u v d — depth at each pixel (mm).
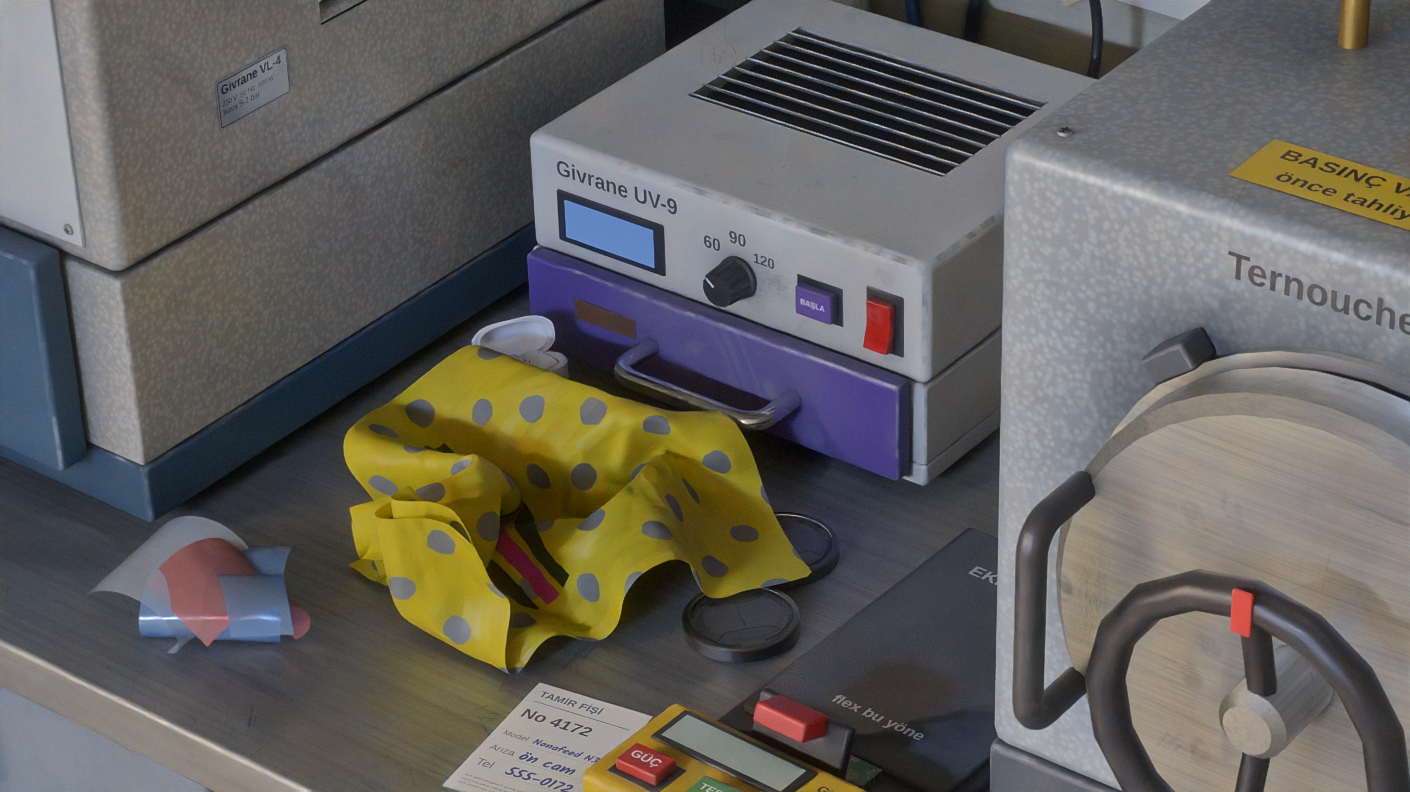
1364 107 1328
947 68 1871
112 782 1729
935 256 1701
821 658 1625
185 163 1679
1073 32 1973
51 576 1727
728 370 1786
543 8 1870
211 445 1758
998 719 1453
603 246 1821
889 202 1747
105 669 1660
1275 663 1272
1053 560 1393
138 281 1678
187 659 1665
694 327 1788
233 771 1607
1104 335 1325
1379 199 1266
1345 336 1256
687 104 1843
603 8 1914
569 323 1845
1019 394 1365
